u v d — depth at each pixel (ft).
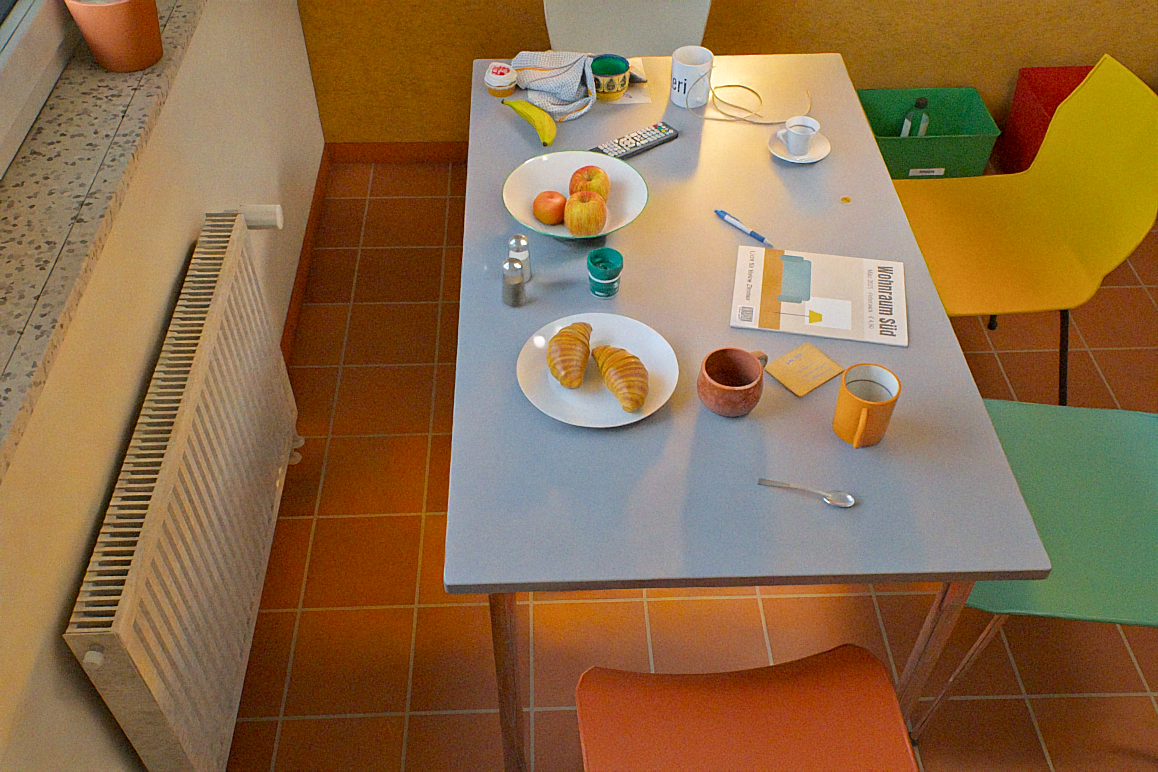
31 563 4.492
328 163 10.769
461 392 5.312
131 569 4.771
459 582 4.534
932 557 4.639
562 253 6.082
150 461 5.209
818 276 5.923
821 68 7.508
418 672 6.929
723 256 6.069
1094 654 7.058
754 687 5.241
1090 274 7.233
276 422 7.319
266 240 8.394
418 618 7.207
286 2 9.312
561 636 7.116
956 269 7.477
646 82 7.374
